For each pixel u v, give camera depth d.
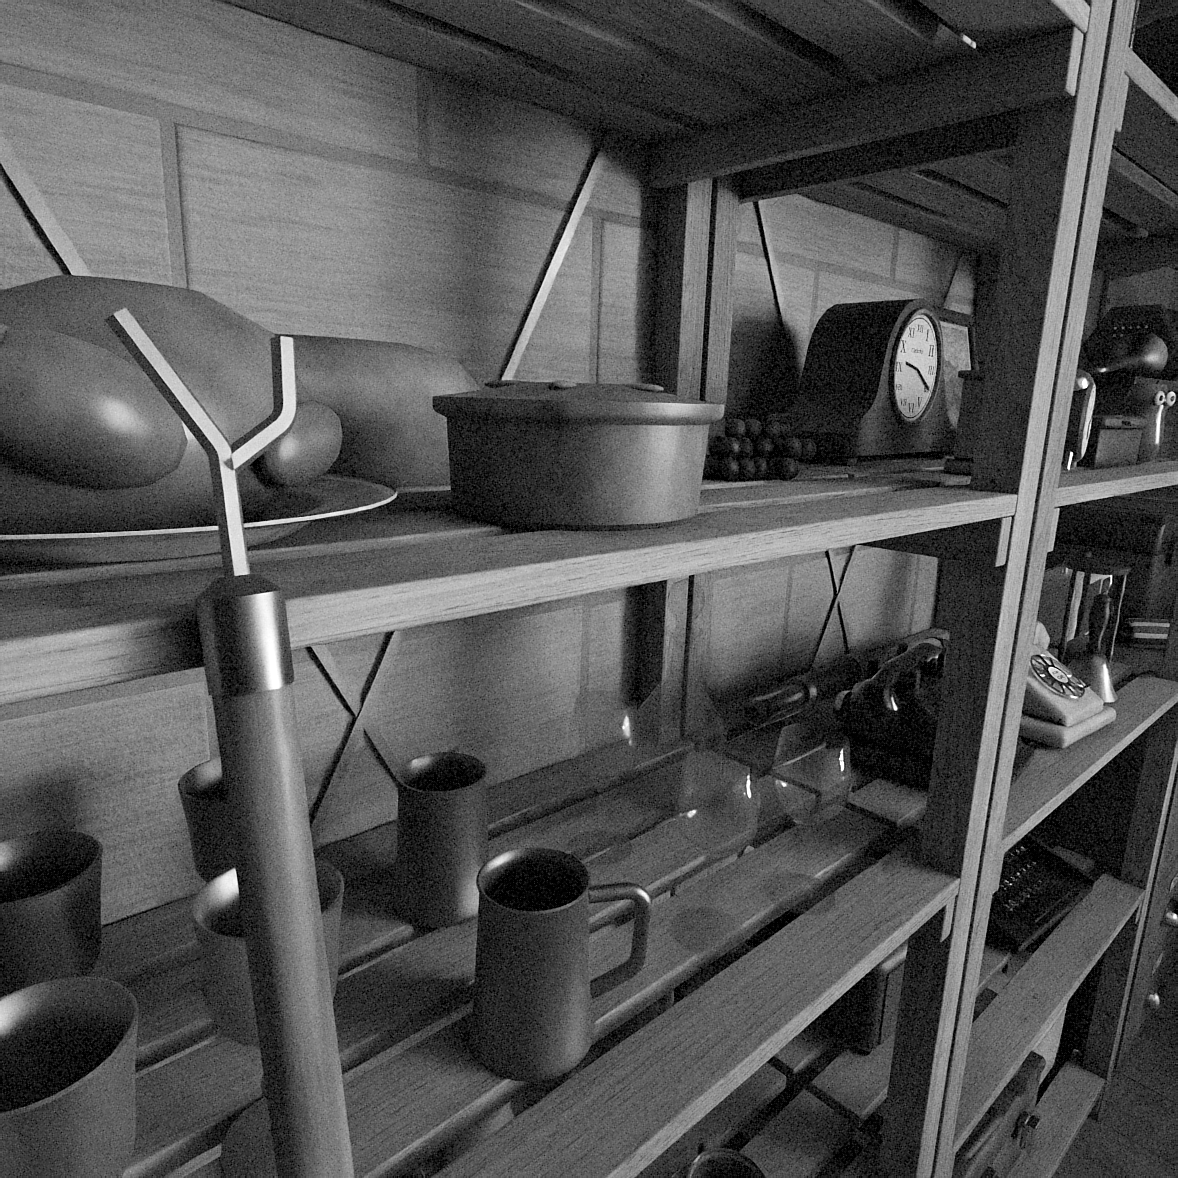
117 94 0.595
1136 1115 1.627
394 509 0.515
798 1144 0.957
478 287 0.827
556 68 0.755
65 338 0.301
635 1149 0.500
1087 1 0.630
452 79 0.766
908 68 0.709
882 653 1.524
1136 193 1.088
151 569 0.338
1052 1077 1.640
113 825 0.686
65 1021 0.392
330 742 0.810
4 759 0.623
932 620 1.717
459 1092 0.537
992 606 0.743
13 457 0.297
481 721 0.937
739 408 1.148
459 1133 0.525
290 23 0.663
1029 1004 1.194
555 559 0.365
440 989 0.630
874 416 1.007
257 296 0.684
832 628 1.440
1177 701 1.366
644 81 0.755
